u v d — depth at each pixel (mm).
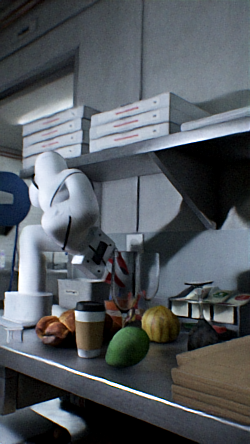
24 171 1493
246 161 1274
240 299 1102
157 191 1516
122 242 1626
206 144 1114
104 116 1218
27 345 910
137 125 1118
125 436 1124
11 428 1215
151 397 602
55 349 879
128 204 1615
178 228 1440
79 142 1280
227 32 1349
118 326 989
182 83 1466
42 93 3644
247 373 573
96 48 1808
